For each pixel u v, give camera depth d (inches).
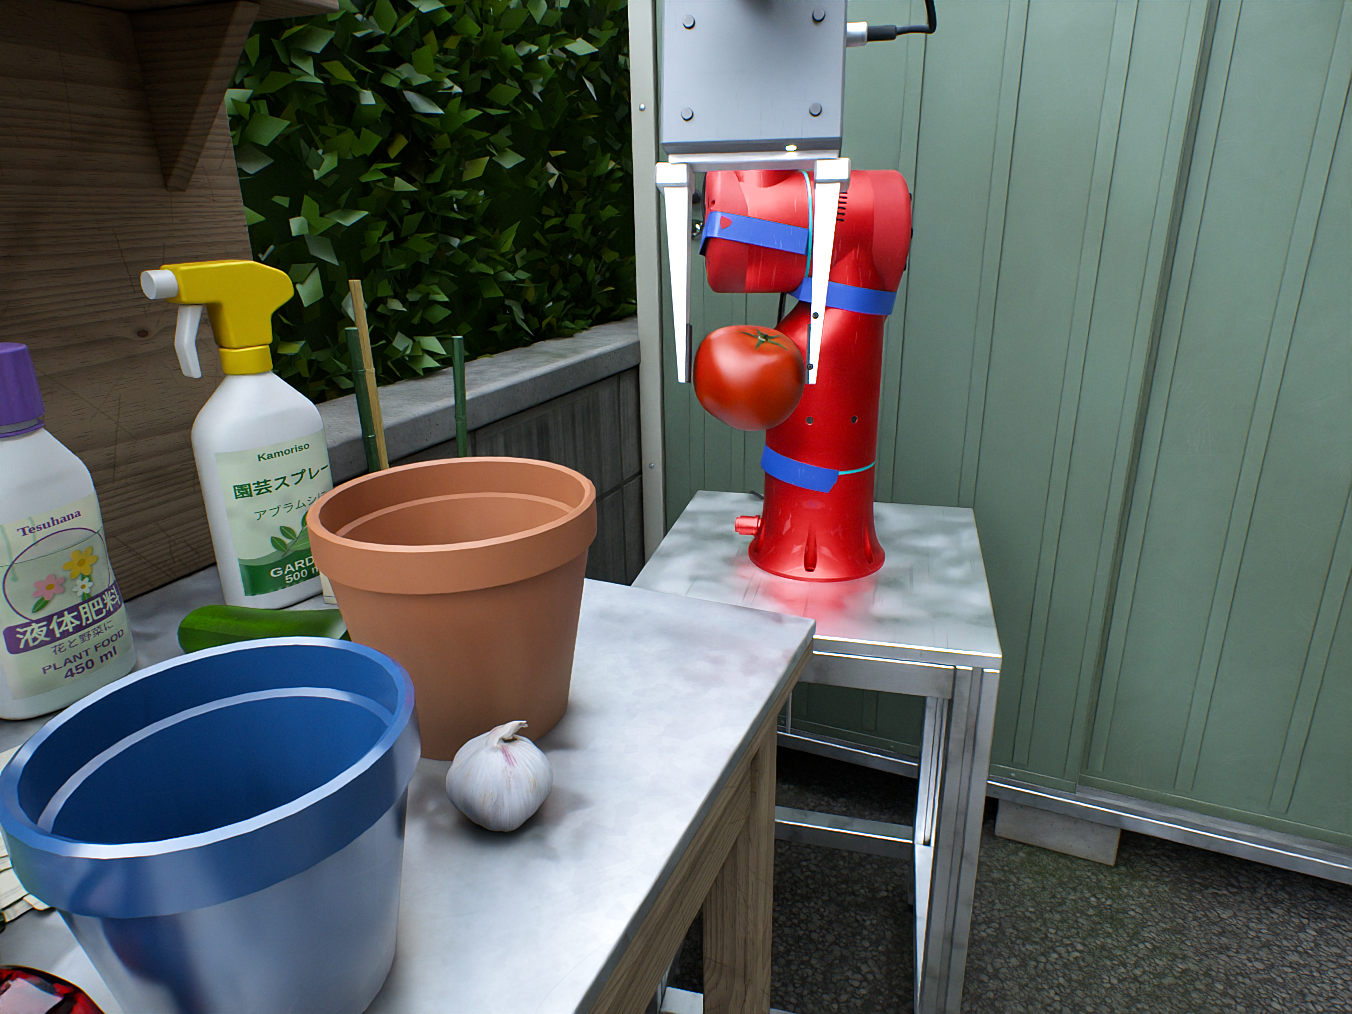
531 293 57.34
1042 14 43.82
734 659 22.88
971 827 34.18
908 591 36.69
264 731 14.79
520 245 56.57
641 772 18.47
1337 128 41.41
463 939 14.42
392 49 42.91
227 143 27.88
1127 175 44.48
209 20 23.60
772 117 17.53
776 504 38.35
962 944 36.10
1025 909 54.26
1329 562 47.22
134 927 10.56
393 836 12.71
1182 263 45.51
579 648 23.56
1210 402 47.08
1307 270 43.62
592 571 56.86
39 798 11.94
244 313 24.06
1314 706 49.66
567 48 56.35
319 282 40.01
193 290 22.84
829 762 68.37
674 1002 42.13
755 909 26.02
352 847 11.66
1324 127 41.59
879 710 59.91
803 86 17.38
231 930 10.87
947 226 48.59
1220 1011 47.59
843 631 33.44
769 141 17.61
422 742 18.83
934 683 32.63
